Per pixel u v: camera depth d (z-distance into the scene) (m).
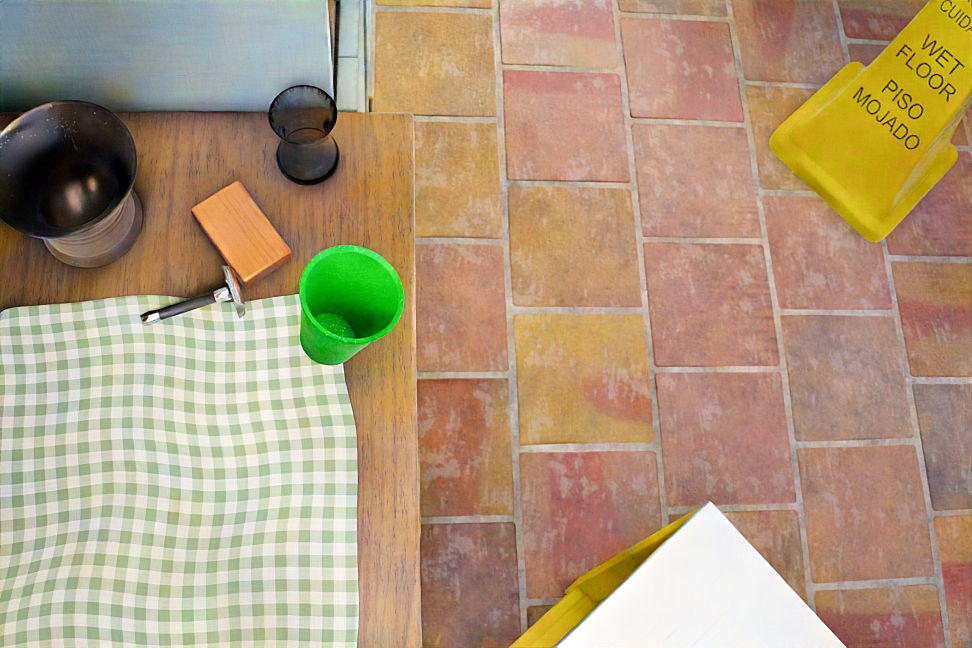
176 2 0.812
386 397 0.892
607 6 2.141
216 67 0.903
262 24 0.848
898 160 1.877
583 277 1.920
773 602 1.006
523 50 2.077
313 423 0.875
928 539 1.824
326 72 0.922
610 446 1.817
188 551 0.826
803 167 2.019
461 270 1.896
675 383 1.870
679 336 1.902
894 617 1.767
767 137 2.076
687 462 1.822
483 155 1.983
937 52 1.662
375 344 0.907
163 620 0.805
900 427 1.893
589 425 1.825
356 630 0.821
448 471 1.767
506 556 1.729
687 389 1.869
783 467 1.840
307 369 0.890
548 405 1.828
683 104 2.078
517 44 2.080
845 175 1.985
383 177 0.963
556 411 1.826
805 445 1.860
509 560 1.727
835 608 1.761
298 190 0.949
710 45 2.138
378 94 2.003
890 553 1.807
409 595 0.837
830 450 1.860
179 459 0.851
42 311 0.875
